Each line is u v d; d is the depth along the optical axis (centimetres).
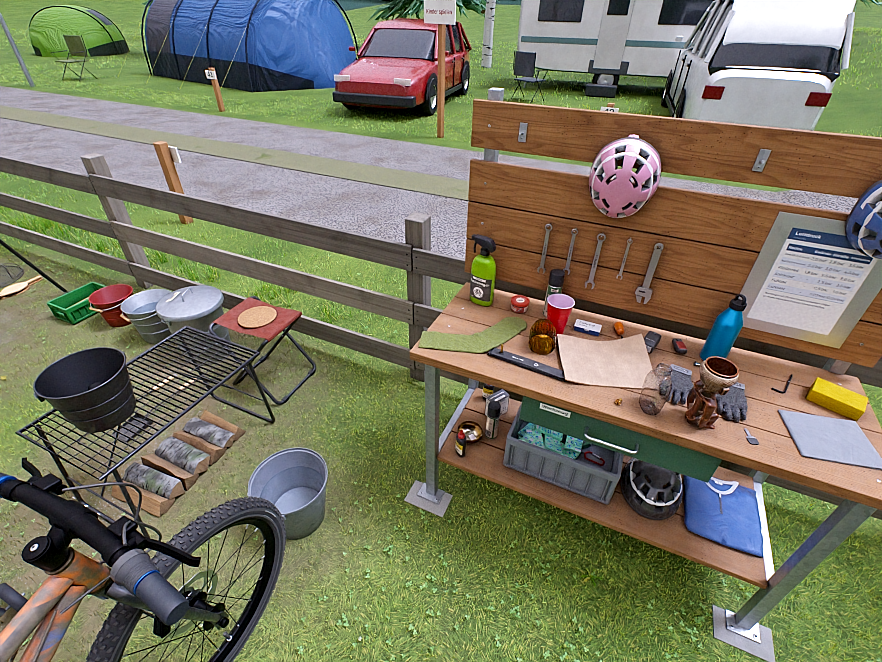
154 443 207.7
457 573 162.5
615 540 173.6
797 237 119.6
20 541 169.3
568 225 144.7
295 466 179.7
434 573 162.3
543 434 181.6
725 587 160.1
